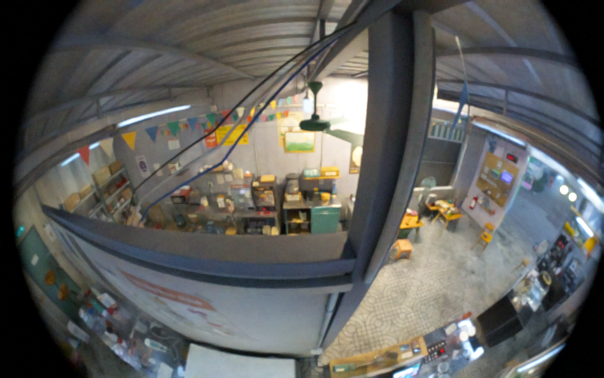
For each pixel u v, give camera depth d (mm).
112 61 257
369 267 241
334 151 2896
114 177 2371
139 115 886
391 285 2263
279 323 413
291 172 3043
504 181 2271
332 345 1532
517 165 1877
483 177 3040
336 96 2421
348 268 255
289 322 408
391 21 92
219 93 2224
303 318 389
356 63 1433
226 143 2665
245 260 237
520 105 680
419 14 74
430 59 95
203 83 1770
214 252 244
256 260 239
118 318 422
